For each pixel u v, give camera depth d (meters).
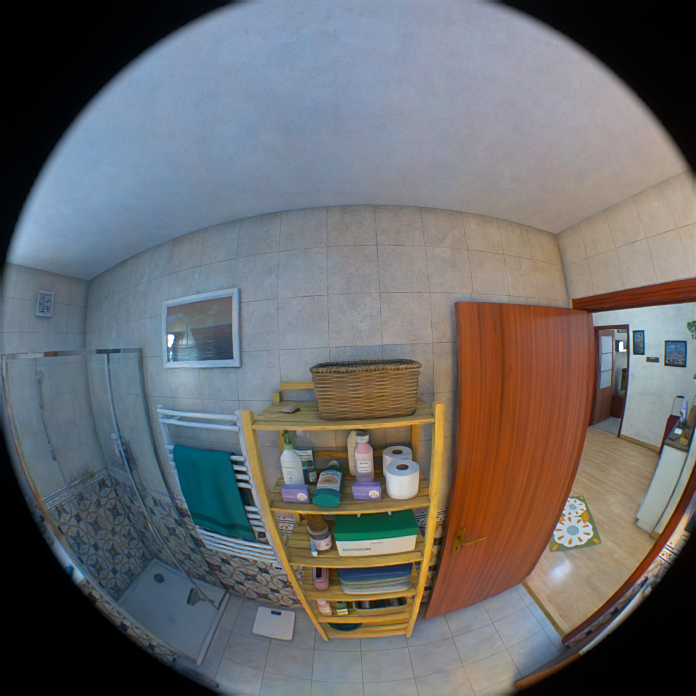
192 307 0.828
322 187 0.718
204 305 0.832
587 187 0.450
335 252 0.863
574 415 0.804
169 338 0.824
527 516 0.802
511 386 0.758
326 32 0.109
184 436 0.846
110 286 0.786
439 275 0.887
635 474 1.235
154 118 0.165
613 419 2.997
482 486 0.762
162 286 0.820
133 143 0.193
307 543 0.712
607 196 0.428
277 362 0.864
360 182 0.705
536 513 0.809
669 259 0.237
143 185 0.383
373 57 0.192
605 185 0.377
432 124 0.406
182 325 0.827
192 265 0.828
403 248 0.877
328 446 0.883
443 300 0.891
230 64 0.130
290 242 0.852
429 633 0.648
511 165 0.510
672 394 1.133
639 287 0.445
